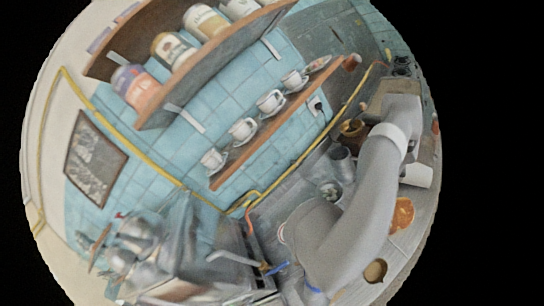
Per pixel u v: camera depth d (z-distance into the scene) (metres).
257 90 0.474
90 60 0.155
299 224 0.092
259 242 0.567
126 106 0.397
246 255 0.396
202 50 0.218
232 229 0.478
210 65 0.301
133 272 0.306
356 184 0.065
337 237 0.060
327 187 0.479
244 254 0.393
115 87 0.217
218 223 0.440
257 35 0.338
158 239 0.291
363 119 0.405
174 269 0.184
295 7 0.340
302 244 0.082
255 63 0.434
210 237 0.346
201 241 0.307
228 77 0.438
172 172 0.525
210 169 0.365
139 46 0.263
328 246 0.062
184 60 0.226
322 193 0.485
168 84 0.231
